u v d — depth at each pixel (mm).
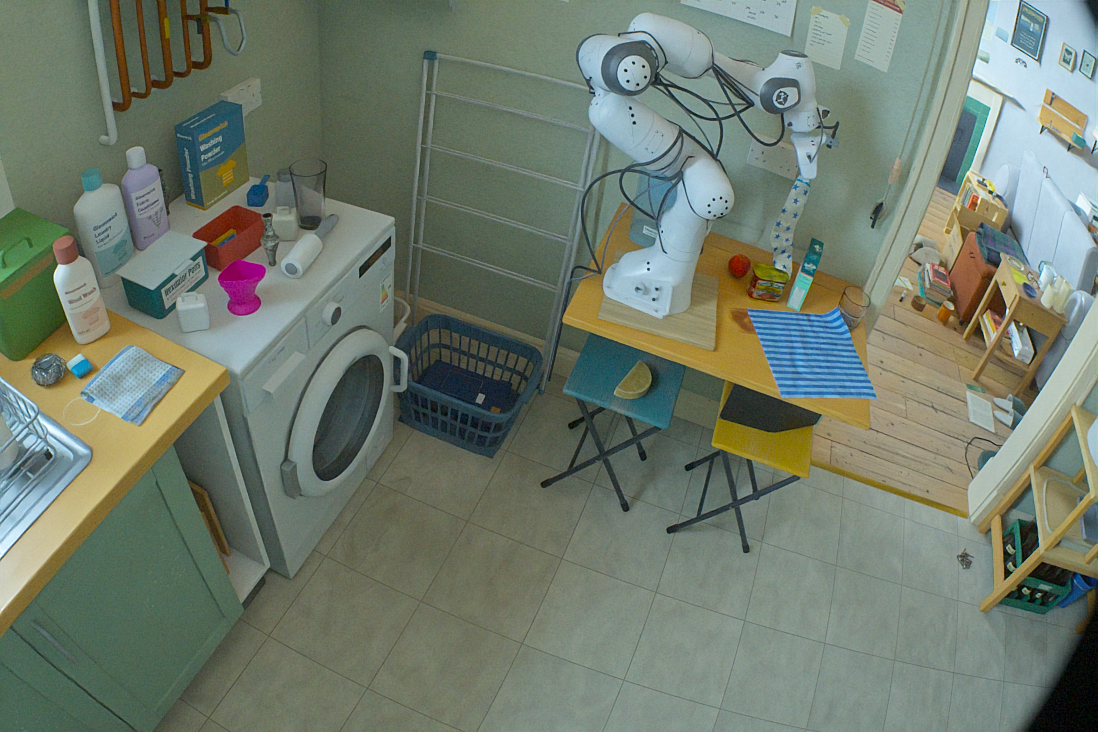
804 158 1289
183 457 1446
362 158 2289
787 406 1581
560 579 1808
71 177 1366
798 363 1428
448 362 2469
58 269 1067
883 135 1410
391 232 1632
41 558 819
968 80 1166
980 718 1204
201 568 1289
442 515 1973
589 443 2198
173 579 1211
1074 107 3101
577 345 2337
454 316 2513
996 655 1369
